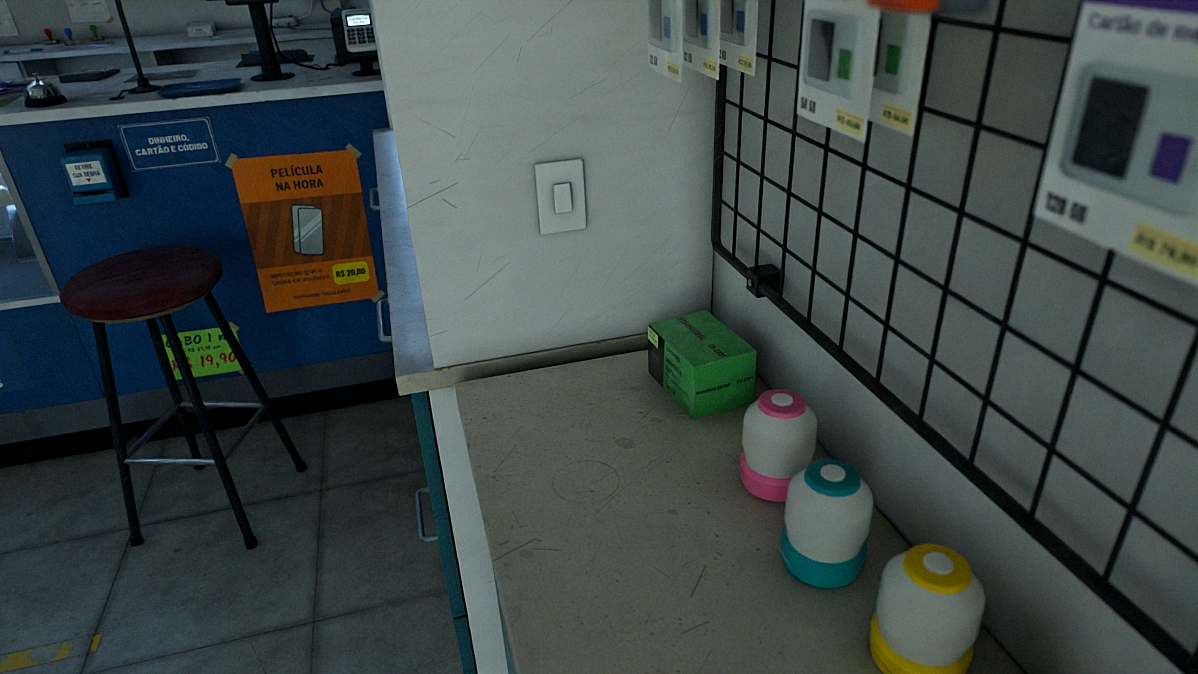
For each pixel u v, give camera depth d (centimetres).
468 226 78.7
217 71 214.0
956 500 53.3
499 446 72.3
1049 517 45.2
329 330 219.7
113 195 181.0
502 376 83.2
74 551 186.2
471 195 77.3
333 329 219.8
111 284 160.1
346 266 212.2
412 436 222.1
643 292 87.9
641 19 73.8
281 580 175.2
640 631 53.1
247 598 170.9
